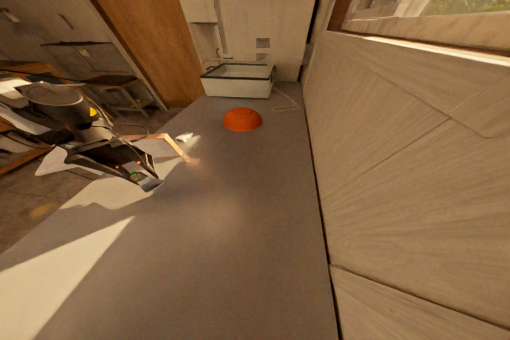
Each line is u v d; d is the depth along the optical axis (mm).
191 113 720
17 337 205
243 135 581
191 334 209
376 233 178
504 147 89
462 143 109
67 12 1473
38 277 254
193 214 340
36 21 1570
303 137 574
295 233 310
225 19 883
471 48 153
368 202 200
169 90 2260
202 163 463
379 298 156
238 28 915
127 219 330
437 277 112
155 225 320
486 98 95
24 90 197
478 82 100
